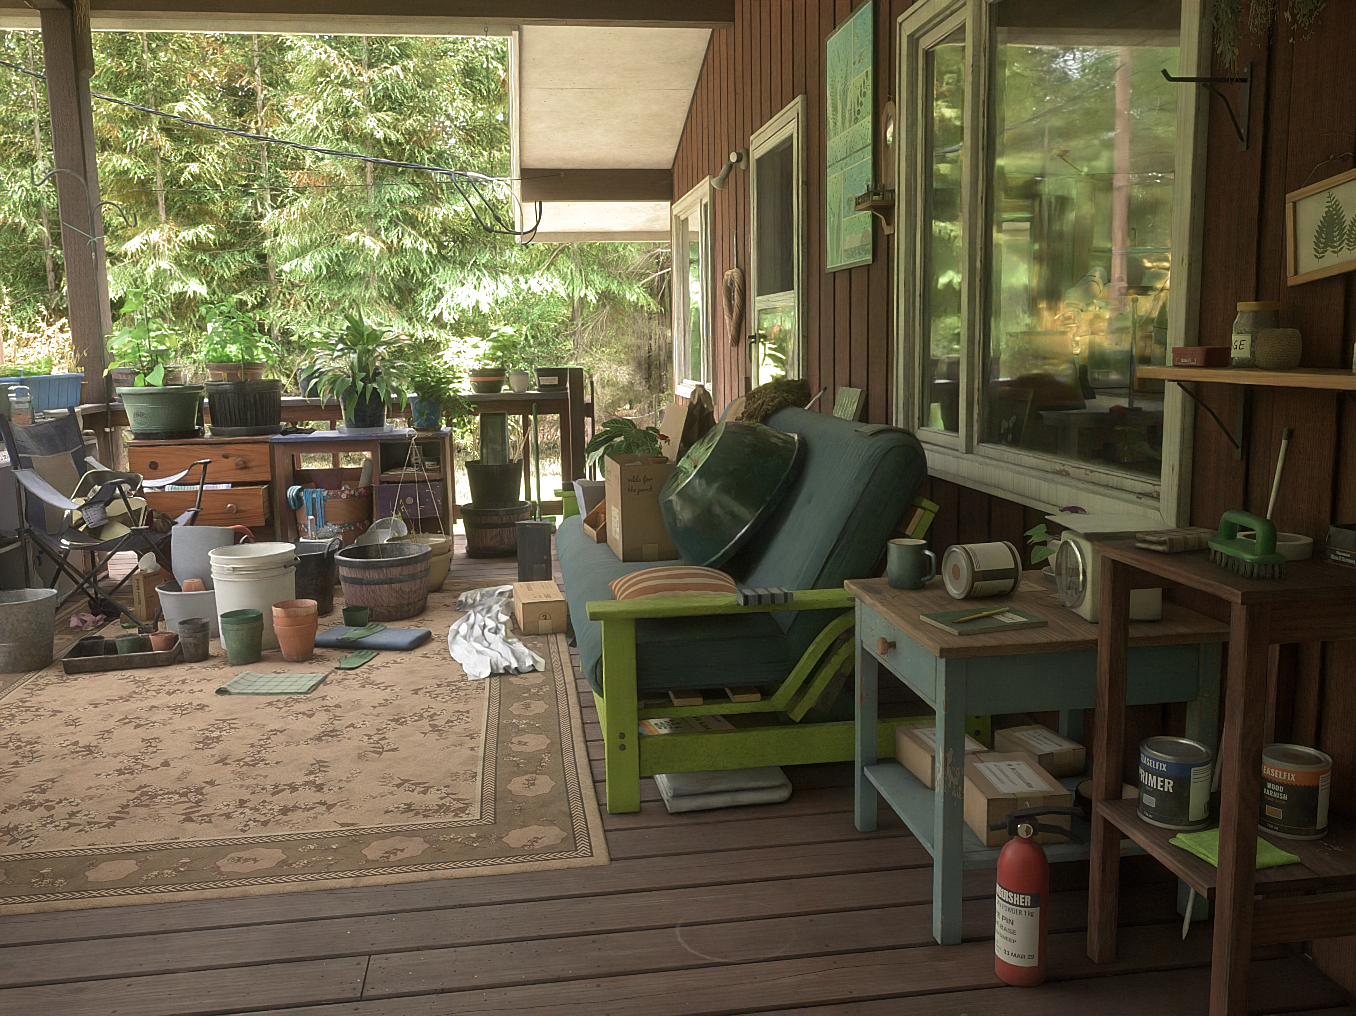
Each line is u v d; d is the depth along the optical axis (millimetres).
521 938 2090
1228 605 2118
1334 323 1816
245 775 2888
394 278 19185
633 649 2574
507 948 2054
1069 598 2138
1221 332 2106
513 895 2249
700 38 7027
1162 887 2231
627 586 2732
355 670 3799
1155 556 1751
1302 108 1868
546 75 7358
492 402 6421
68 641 4250
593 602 2564
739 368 6576
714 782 2682
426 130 18298
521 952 2040
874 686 2456
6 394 4979
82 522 4347
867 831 2504
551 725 3216
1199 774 1785
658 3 6260
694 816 2604
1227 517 1660
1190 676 2030
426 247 18742
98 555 5437
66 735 3213
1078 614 2102
